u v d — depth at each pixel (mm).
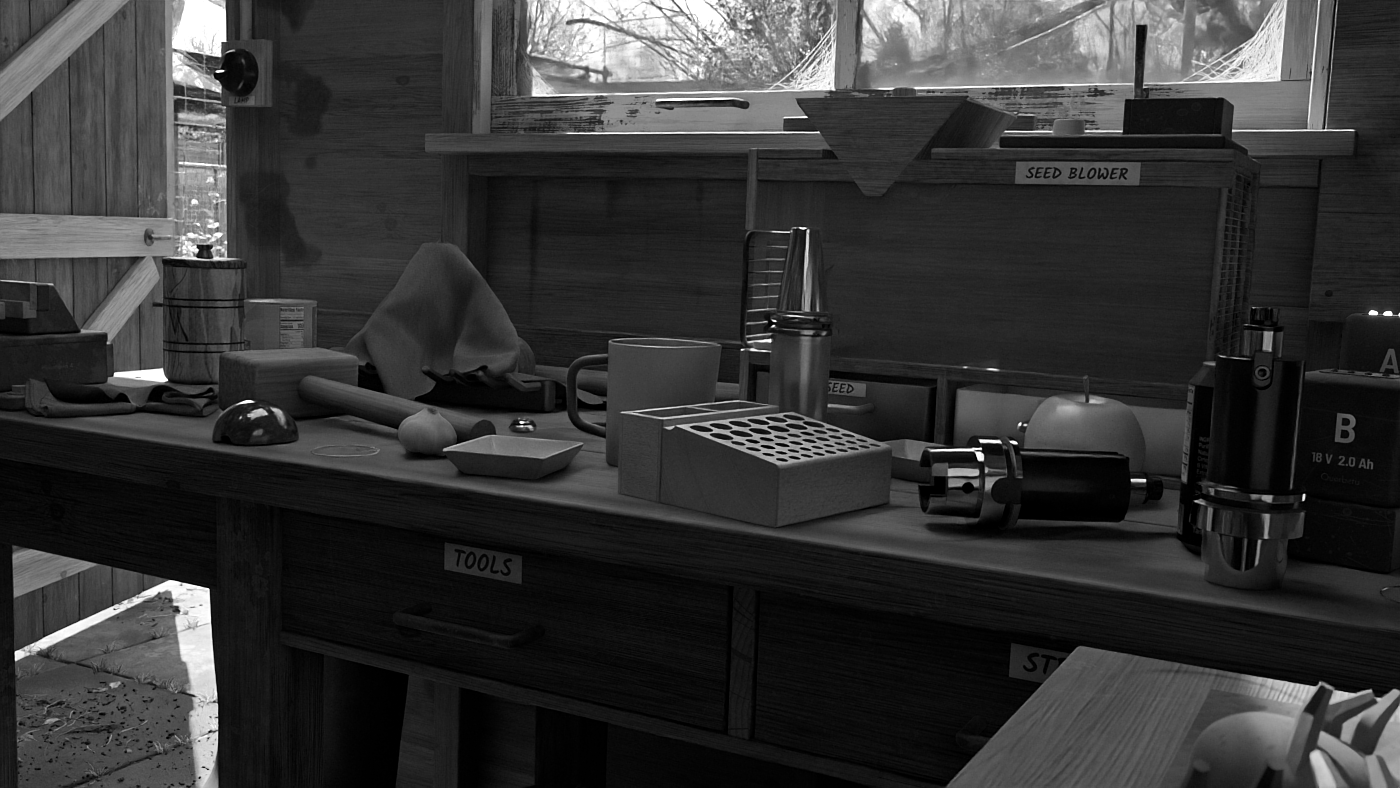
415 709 1913
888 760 898
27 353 1313
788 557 865
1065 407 1002
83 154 3274
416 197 1832
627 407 1077
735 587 942
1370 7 1215
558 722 1619
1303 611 728
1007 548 854
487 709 1850
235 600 1170
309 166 1920
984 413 1150
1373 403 813
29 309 1296
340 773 1528
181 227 16160
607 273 1696
